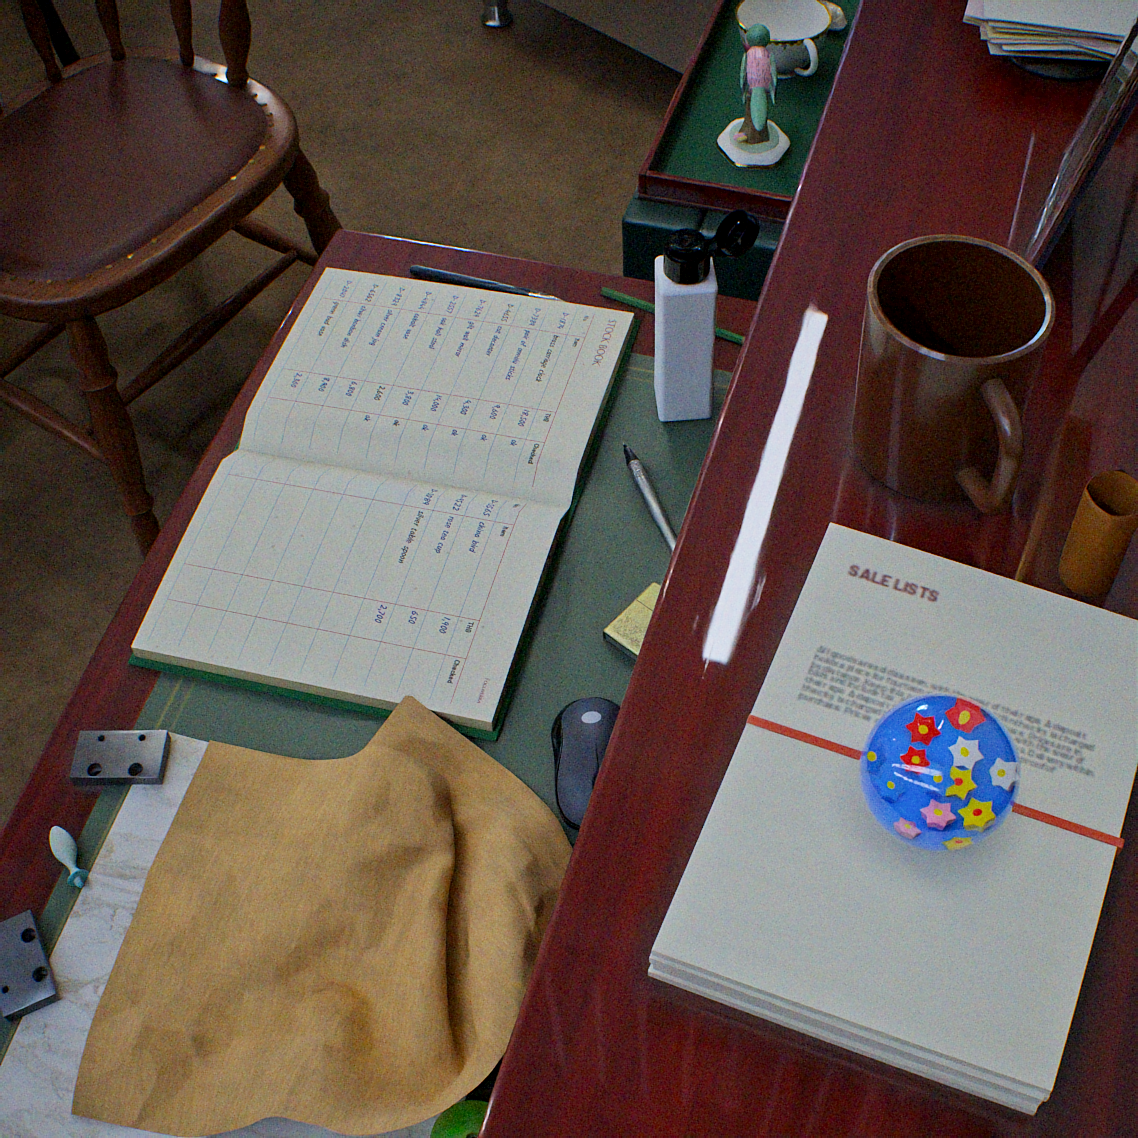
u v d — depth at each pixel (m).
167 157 1.797
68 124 1.841
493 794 0.987
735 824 0.565
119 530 2.082
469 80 2.627
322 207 1.963
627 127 2.549
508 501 1.114
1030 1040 0.520
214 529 1.090
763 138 1.330
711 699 0.619
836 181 0.792
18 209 1.753
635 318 1.227
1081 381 0.715
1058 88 0.842
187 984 0.922
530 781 1.002
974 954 0.537
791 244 0.764
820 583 0.623
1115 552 0.621
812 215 0.776
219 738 1.019
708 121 1.372
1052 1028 0.523
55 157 1.804
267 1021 0.908
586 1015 0.549
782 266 0.755
